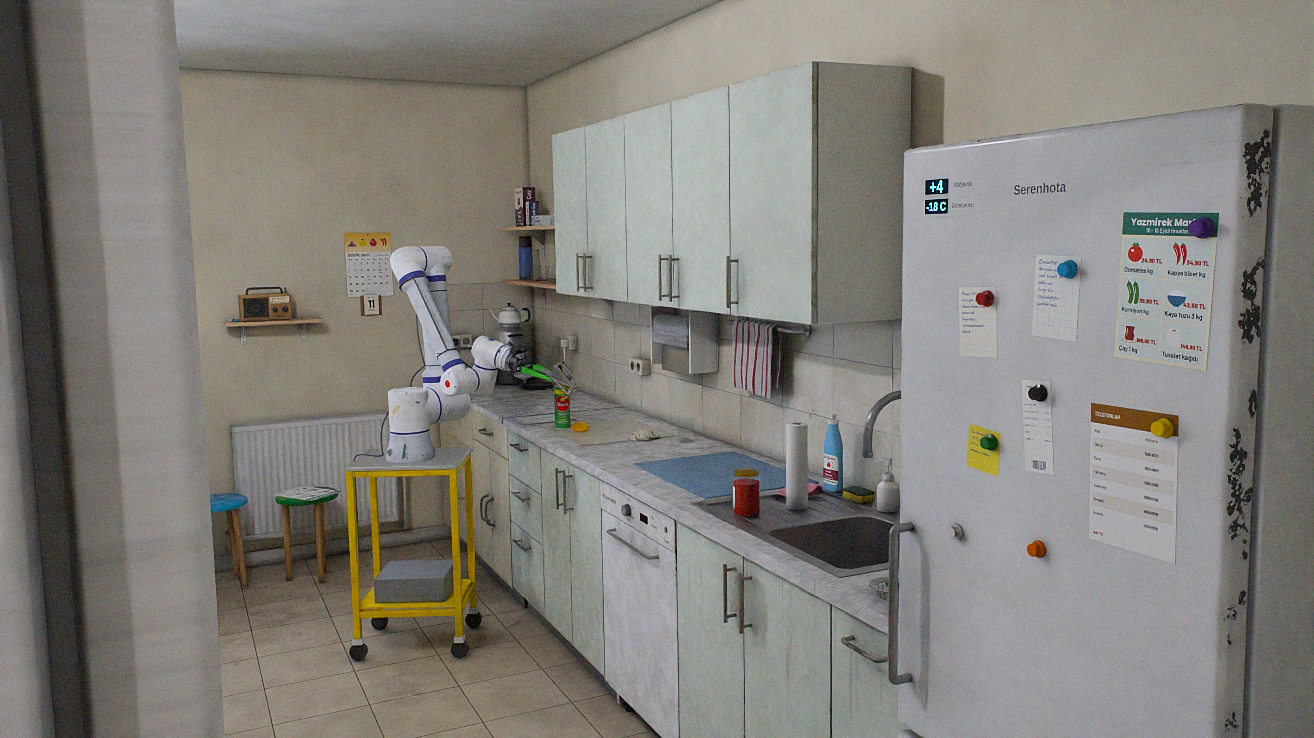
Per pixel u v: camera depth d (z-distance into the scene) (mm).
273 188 5323
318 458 5436
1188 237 1401
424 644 4358
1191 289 1401
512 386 5591
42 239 249
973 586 1825
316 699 3860
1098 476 1562
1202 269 1385
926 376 1901
